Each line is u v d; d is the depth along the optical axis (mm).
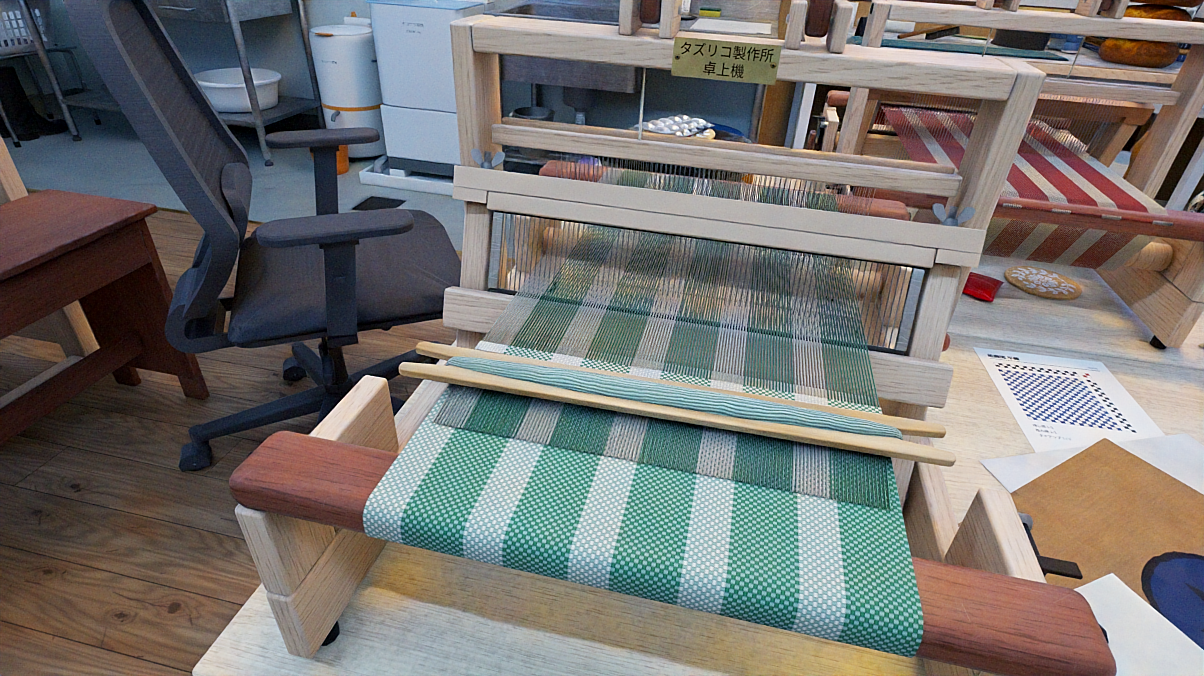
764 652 439
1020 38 2477
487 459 341
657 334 484
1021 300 895
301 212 2822
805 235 455
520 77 2791
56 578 1260
